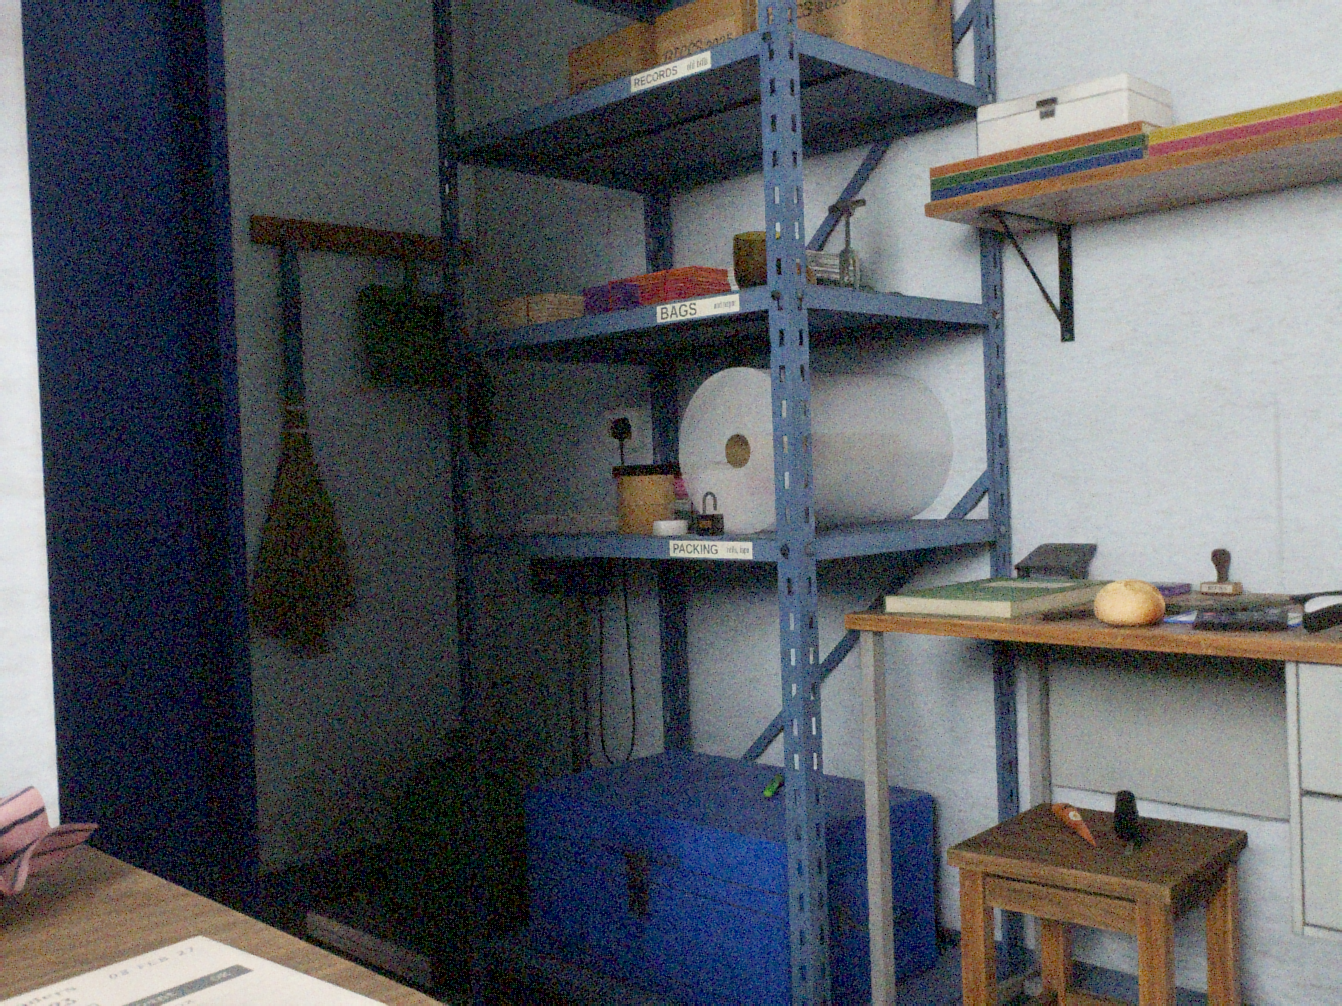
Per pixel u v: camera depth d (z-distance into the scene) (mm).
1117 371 2137
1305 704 1466
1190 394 2054
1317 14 1900
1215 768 2015
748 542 1940
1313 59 1906
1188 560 2067
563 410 3114
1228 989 1812
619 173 2742
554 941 2378
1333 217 1896
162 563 2874
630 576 2974
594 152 2519
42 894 662
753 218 2672
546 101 3111
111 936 595
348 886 3053
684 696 2831
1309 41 1909
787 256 1863
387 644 3132
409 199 3187
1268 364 1969
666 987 2176
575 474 3093
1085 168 1874
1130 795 1718
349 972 540
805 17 2157
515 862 2711
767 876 2009
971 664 2354
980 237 2275
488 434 3323
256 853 2891
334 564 2969
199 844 2926
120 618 2810
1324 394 1915
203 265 2881
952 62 2330
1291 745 1481
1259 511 1987
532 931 2427
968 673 2359
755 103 2224
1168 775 2068
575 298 2370
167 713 2879
